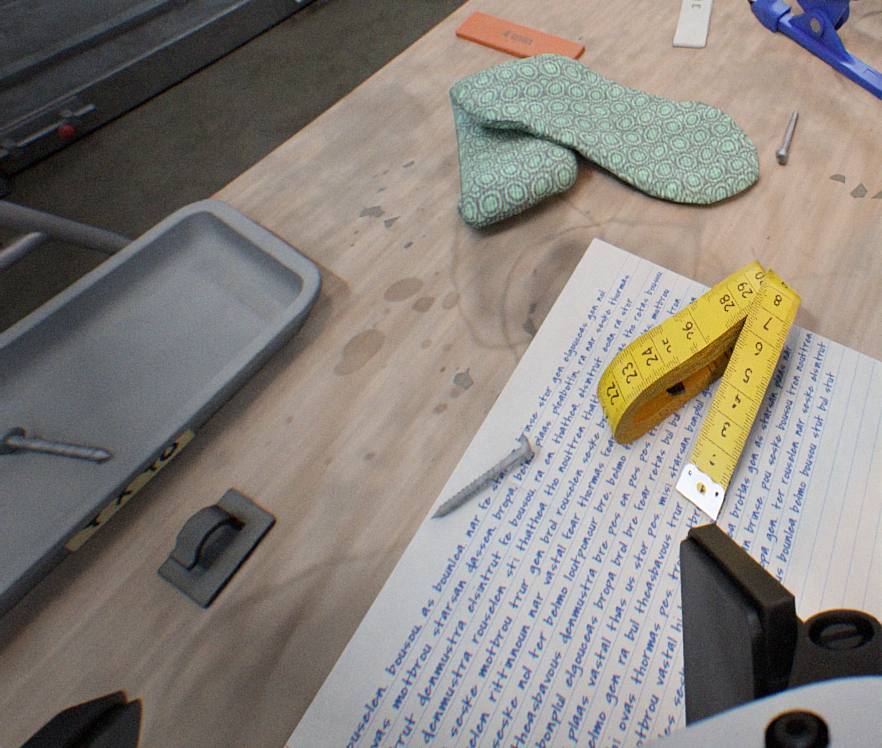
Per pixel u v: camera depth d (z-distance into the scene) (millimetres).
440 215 346
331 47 1833
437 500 252
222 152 1561
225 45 1788
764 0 465
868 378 285
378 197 354
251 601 232
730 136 373
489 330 301
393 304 310
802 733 50
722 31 454
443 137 385
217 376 266
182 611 231
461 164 359
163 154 1556
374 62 1790
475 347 295
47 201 1463
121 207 1451
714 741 53
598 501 252
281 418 274
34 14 1474
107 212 1442
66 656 225
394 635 224
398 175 365
